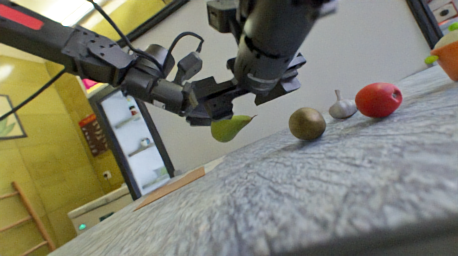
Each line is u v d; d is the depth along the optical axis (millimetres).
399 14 746
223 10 211
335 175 197
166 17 981
